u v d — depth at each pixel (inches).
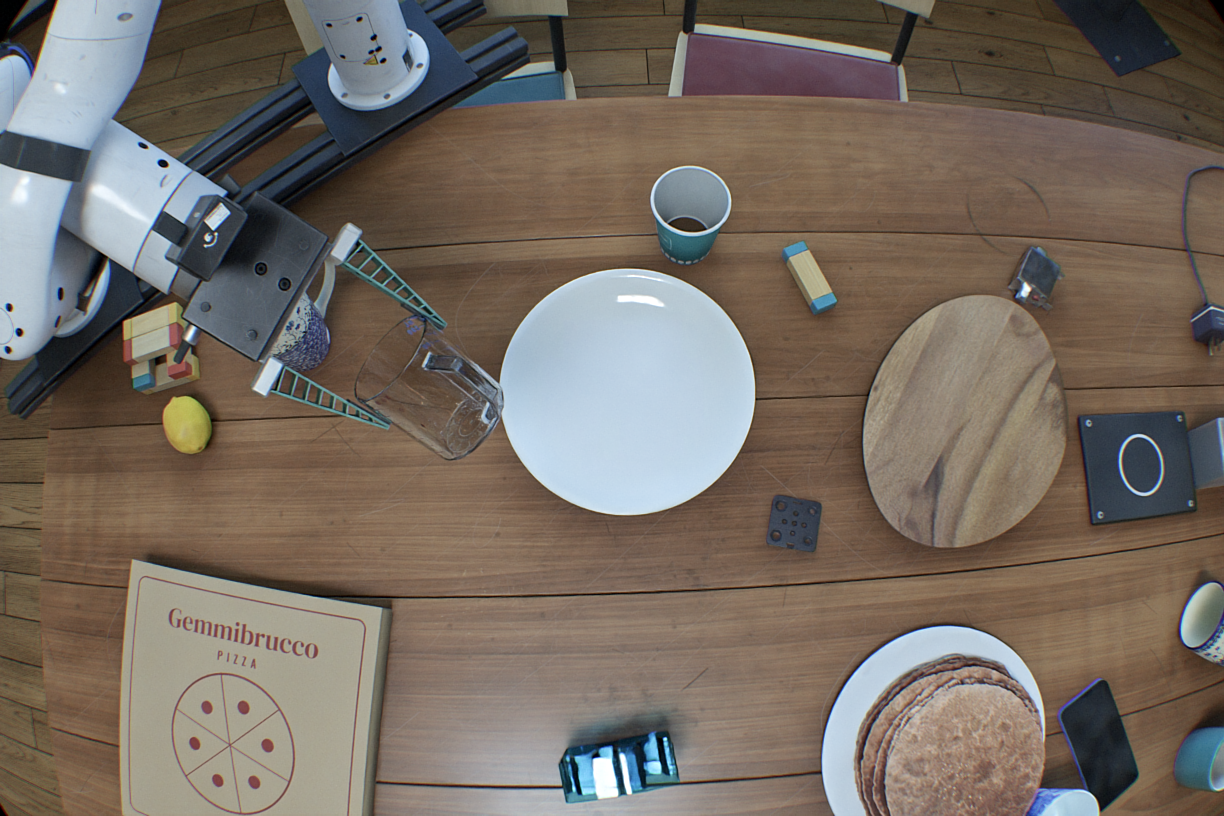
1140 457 31.03
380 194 35.02
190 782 27.20
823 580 30.53
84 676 29.70
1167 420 31.42
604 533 31.15
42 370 31.45
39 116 13.17
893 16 72.46
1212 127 70.28
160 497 31.74
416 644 30.18
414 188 35.05
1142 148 35.53
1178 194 34.84
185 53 73.73
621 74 70.58
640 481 31.16
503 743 29.21
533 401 31.99
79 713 29.24
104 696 29.50
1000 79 70.58
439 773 28.92
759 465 31.69
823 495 31.34
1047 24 72.93
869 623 30.07
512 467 31.84
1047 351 32.04
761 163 35.04
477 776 28.89
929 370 32.21
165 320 31.63
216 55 73.27
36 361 31.83
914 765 26.84
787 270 33.72
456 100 35.84
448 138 35.67
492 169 35.19
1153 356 32.56
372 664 28.48
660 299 32.80
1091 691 28.62
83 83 13.61
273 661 28.51
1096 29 72.59
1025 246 33.95
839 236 34.09
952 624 29.94
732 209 34.47
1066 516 30.86
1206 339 32.05
